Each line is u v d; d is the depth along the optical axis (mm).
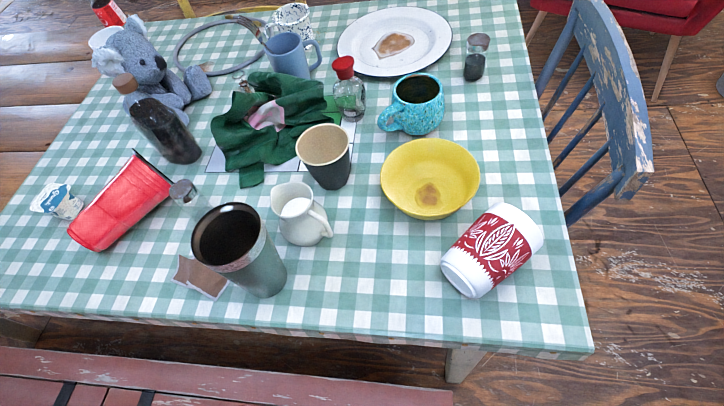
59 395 851
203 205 696
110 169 792
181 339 1352
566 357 497
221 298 585
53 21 2958
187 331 1365
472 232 502
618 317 1162
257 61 922
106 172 788
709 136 1457
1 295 658
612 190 533
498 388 1109
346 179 654
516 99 714
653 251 1254
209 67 941
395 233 598
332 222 629
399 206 551
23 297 648
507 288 523
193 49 999
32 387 873
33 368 898
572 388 1080
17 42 1184
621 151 524
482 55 737
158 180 652
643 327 1136
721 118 1493
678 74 1649
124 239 682
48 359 905
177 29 1071
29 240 718
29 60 1109
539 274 526
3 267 691
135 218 660
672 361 1079
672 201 1338
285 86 714
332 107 786
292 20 921
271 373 802
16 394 870
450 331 504
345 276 572
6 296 655
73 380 866
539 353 500
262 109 722
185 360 1307
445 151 616
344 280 568
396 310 531
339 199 653
